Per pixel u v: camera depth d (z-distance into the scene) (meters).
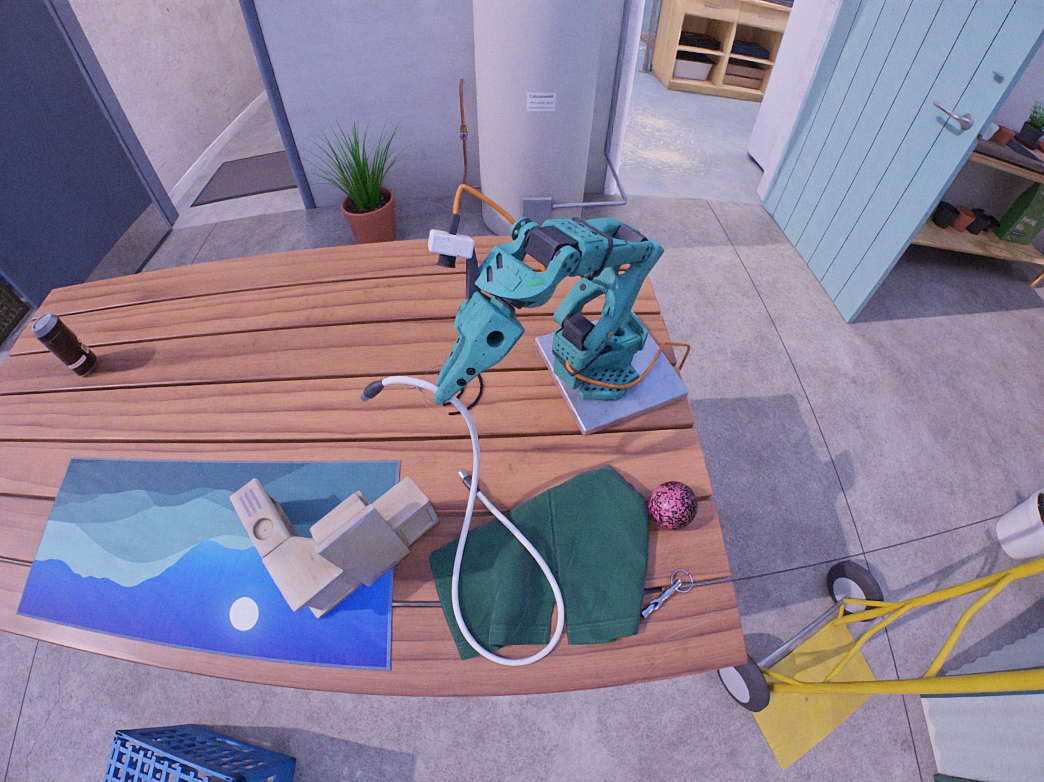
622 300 0.481
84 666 0.920
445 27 1.516
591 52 1.289
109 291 0.757
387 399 0.618
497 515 0.502
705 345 1.685
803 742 0.905
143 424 0.579
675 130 2.832
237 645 0.420
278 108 1.693
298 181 2.031
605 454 0.579
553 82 1.317
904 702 0.935
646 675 0.426
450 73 1.689
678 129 2.847
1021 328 1.888
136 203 1.817
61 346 0.560
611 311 0.483
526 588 0.459
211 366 0.645
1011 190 2.047
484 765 0.910
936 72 1.051
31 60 1.058
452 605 0.465
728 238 2.096
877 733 0.896
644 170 2.445
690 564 0.497
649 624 0.458
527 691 0.417
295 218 2.137
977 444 1.438
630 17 1.497
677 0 2.804
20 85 1.047
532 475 0.561
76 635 0.395
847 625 1.086
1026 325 1.909
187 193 2.376
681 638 0.448
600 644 0.446
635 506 0.509
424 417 0.604
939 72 1.040
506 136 1.508
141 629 0.413
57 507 0.487
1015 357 1.746
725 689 1.011
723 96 3.399
